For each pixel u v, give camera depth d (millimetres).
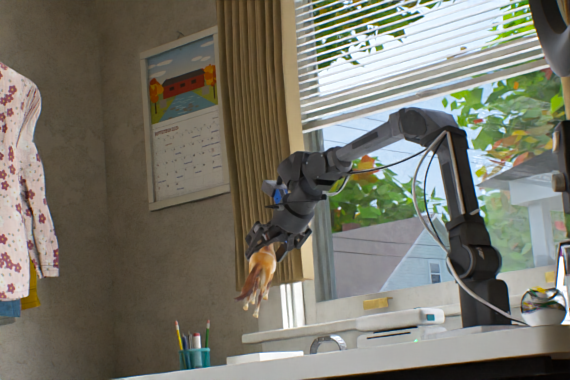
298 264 3423
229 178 3594
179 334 3550
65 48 4044
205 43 3815
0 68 3430
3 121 3417
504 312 2353
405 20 3313
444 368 2341
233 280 3676
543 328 2155
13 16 3921
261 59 3550
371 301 3381
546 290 2253
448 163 2464
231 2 3672
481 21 3163
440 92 3222
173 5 3931
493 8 3146
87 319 3922
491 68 3152
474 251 2404
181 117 3856
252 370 2565
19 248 3371
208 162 3768
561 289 2807
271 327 3544
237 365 2593
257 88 3558
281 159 3479
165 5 3954
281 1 3522
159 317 3862
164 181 3882
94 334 3931
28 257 3391
